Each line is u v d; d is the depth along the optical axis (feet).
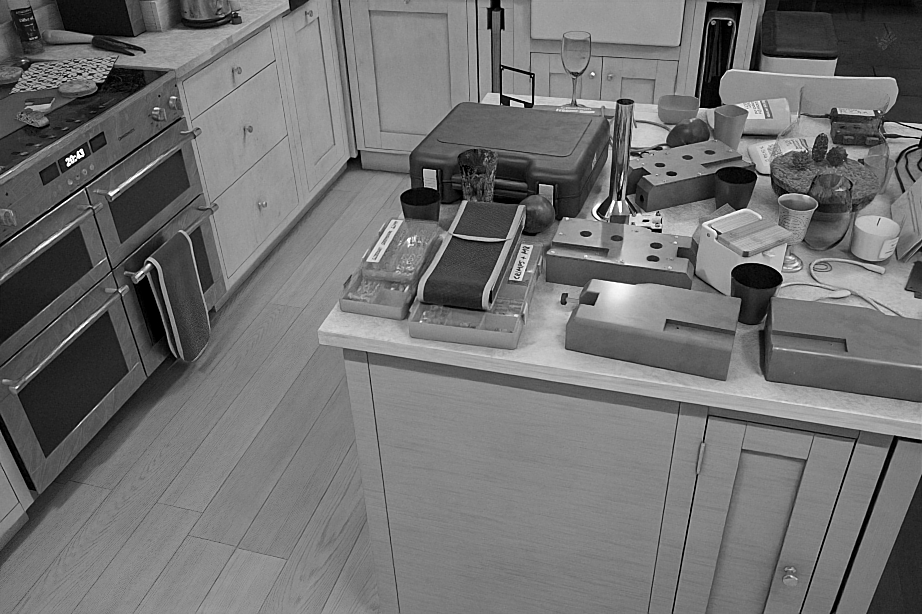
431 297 4.434
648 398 4.307
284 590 6.788
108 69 8.340
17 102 7.678
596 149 5.658
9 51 8.749
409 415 4.886
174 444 8.230
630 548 4.985
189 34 9.202
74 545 7.245
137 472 7.936
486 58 11.433
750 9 10.132
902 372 3.874
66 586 6.898
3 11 8.688
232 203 9.788
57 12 9.311
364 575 6.879
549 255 4.796
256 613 6.621
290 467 7.916
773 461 4.336
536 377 4.343
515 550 5.302
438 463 5.049
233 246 9.939
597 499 4.831
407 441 5.017
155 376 9.114
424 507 5.321
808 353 3.962
